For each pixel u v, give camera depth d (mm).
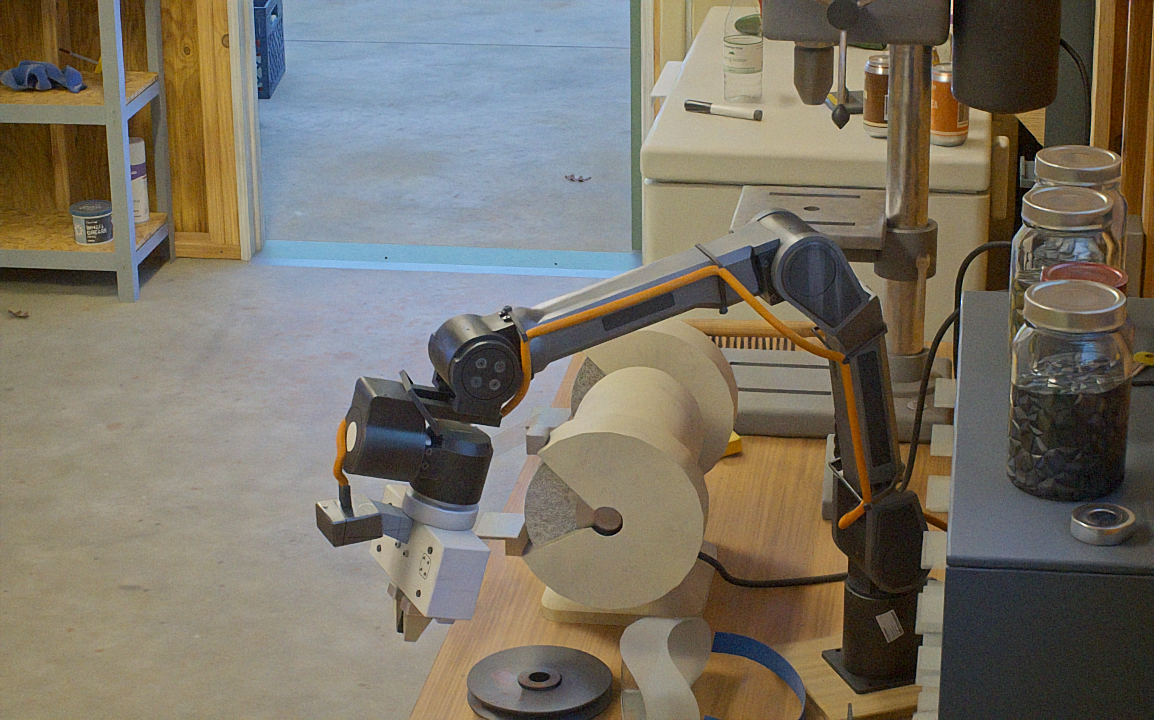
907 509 2174
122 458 5046
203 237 6244
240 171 6116
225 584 4504
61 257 5907
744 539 2555
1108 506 1597
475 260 6144
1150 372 1847
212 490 4894
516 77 7819
